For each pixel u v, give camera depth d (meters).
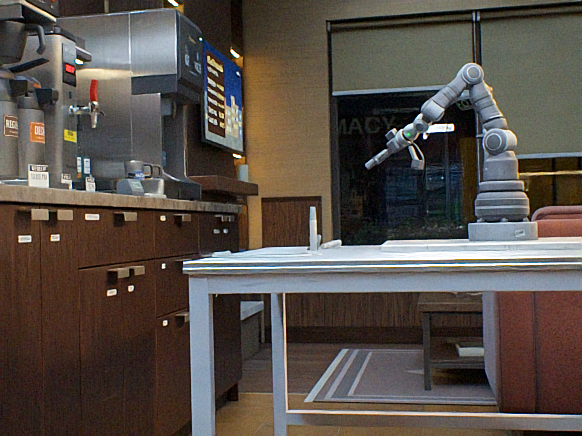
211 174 5.284
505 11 5.955
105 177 3.584
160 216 2.998
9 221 1.933
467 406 3.919
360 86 6.198
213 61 5.079
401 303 6.011
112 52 3.590
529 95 5.943
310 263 1.738
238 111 5.696
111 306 2.522
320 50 6.185
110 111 3.586
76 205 2.313
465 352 4.402
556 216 3.149
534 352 3.038
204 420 1.778
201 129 4.853
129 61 3.573
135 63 3.567
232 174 5.835
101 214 2.468
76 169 3.146
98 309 2.425
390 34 6.164
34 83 2.910
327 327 6.118
